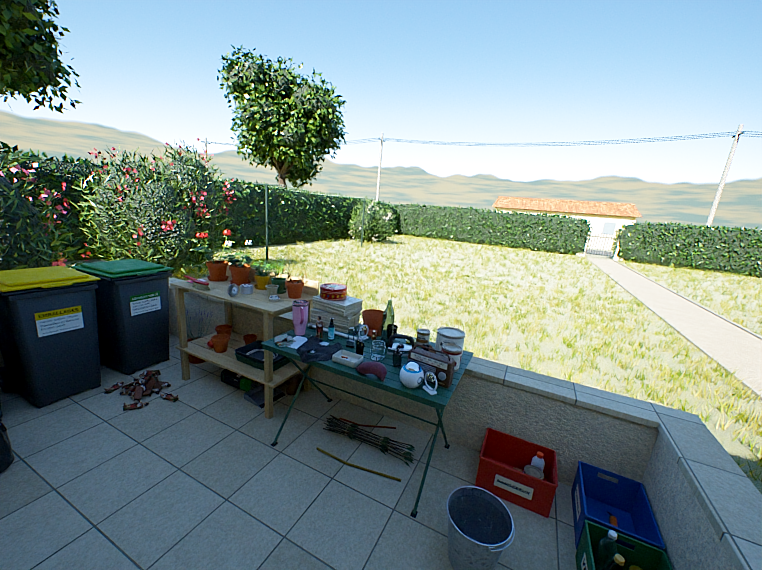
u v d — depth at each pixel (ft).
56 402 7.660
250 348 8.723
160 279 9.209
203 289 8.084
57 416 7.206
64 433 6.735
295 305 6.608
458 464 6.804
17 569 4.325
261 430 7.310
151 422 7.268
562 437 6.362
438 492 6.078
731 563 3.454
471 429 7.198
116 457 6.249
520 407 6.617
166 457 6.348
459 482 6.346
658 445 5.531
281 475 6.158
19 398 7.690
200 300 10.648
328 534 5.131
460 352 5.782
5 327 6.955
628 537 4.729
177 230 17.447
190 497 5.557
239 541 4.914
